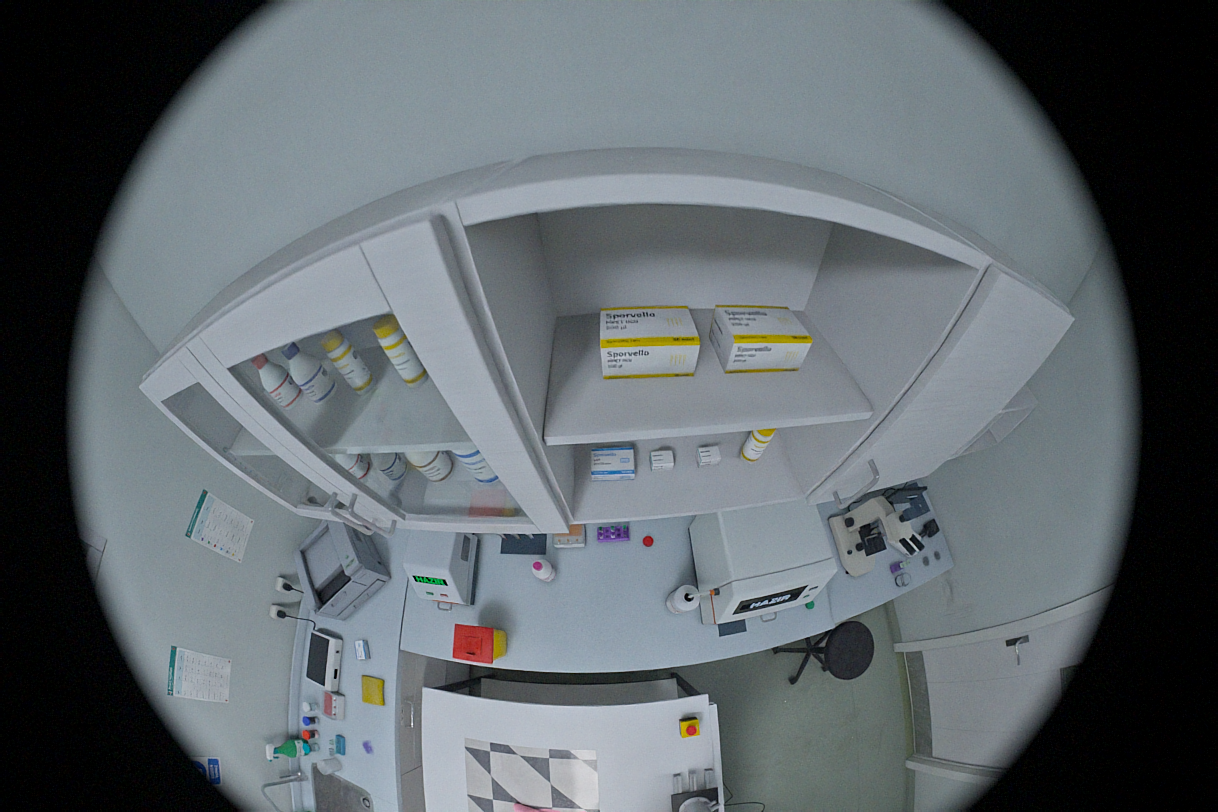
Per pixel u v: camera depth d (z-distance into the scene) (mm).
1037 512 494
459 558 1010
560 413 388
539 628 998
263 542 815
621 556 1167
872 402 361
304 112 176
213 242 253
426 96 226
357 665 829
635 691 1277
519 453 333
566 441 375
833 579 1102
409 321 190
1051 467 445
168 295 266
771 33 163
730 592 701
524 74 228
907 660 1138
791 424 369
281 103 145
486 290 206
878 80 167
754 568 715
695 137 301
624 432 365
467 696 886
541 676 1505
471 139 288
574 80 240
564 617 1024
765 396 386
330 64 137
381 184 308
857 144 261
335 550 992
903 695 1001
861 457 402
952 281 190
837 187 182
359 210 277
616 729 811
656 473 626
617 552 1178
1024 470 602
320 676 713
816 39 151
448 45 176
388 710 727
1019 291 133
